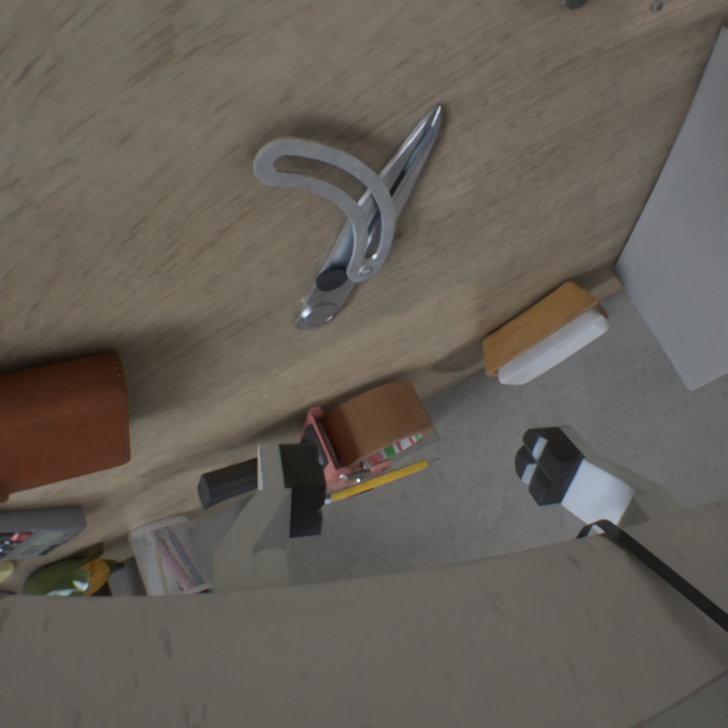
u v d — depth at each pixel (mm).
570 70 174
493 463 585
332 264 228
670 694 58
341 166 164
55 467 233
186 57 110
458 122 180
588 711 57
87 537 479
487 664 64
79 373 191
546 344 422
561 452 127
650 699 58
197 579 563
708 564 83
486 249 294
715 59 188
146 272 177
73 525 359
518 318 439
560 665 64
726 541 89
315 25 118
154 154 133
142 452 336
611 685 61
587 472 125
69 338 187
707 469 500
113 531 503
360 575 606
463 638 67
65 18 83
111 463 264
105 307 183
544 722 56
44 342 181
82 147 118
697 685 59
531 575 79
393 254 251
